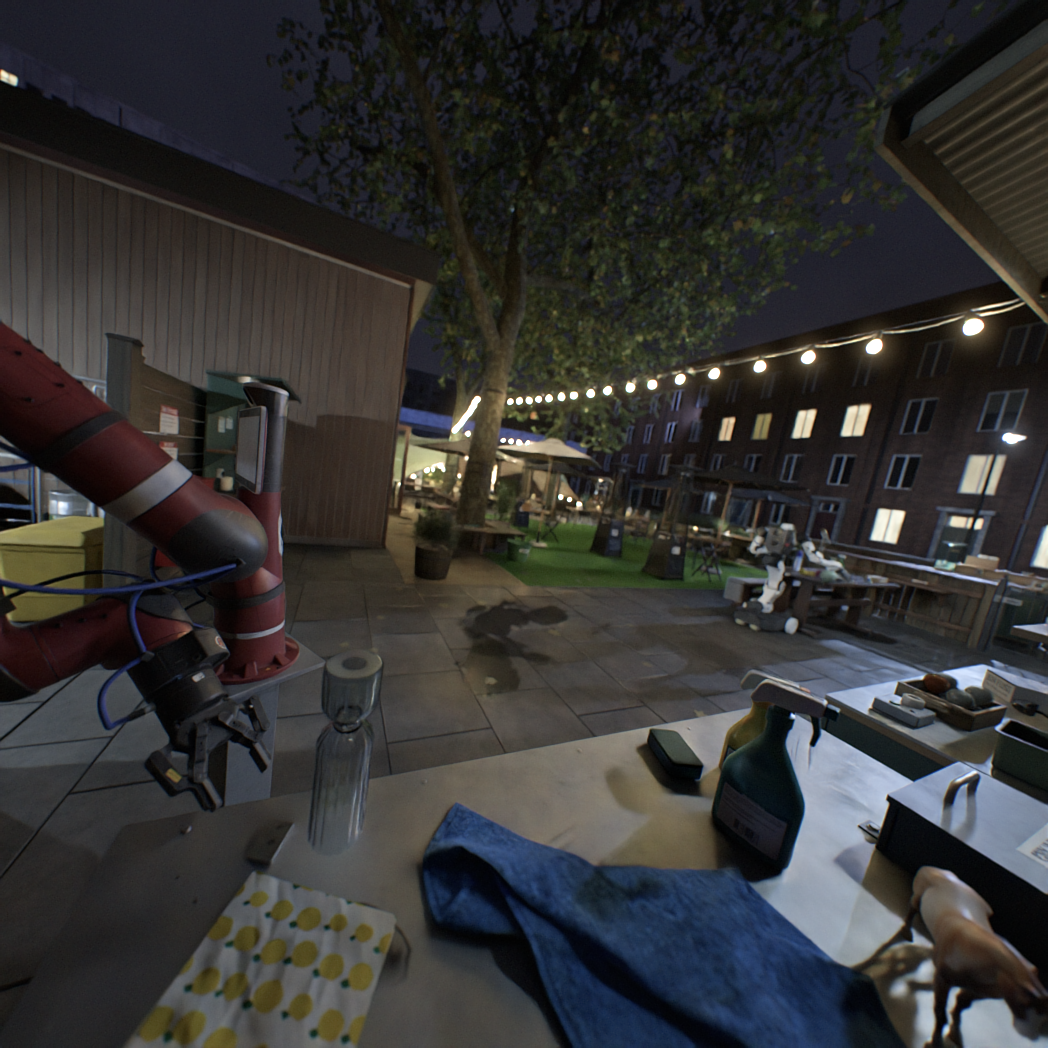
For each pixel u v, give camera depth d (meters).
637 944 0.399
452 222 5.561
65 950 0.347
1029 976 0.316
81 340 4.142
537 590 4.822
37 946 0.961
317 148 8.466
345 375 5.216
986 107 1.107
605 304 8.267
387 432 5.568
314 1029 0.320
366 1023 0.330
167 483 0.486
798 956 0.413
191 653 0.509
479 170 8.680
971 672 1.621
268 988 0.341
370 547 5.772
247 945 0.367
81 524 2.610
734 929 0.425
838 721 1.173
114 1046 0.298
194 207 4.263
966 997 0.373
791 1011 0.365
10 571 2.287
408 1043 0.322
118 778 1.444
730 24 6.659
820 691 3.122
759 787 0.545
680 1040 0.344
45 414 0.403
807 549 4.296
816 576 4.754
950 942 0.371
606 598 4.933
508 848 0.492
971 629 5.183
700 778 0.689
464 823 0.527
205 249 4.407
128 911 0.381
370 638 2.878
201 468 3.445
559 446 7.481
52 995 0.319
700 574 7.751
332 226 4.581
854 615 5.269
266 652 0.775
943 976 0.368
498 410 6.847
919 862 0.551
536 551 7.586
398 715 2.044
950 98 1.053
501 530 6.748
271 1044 0.309
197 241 4.368
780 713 0.542
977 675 1.594
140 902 0.390
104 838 1.231
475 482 6.858
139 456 0.465
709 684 2.948
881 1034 0.371
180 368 4.513
